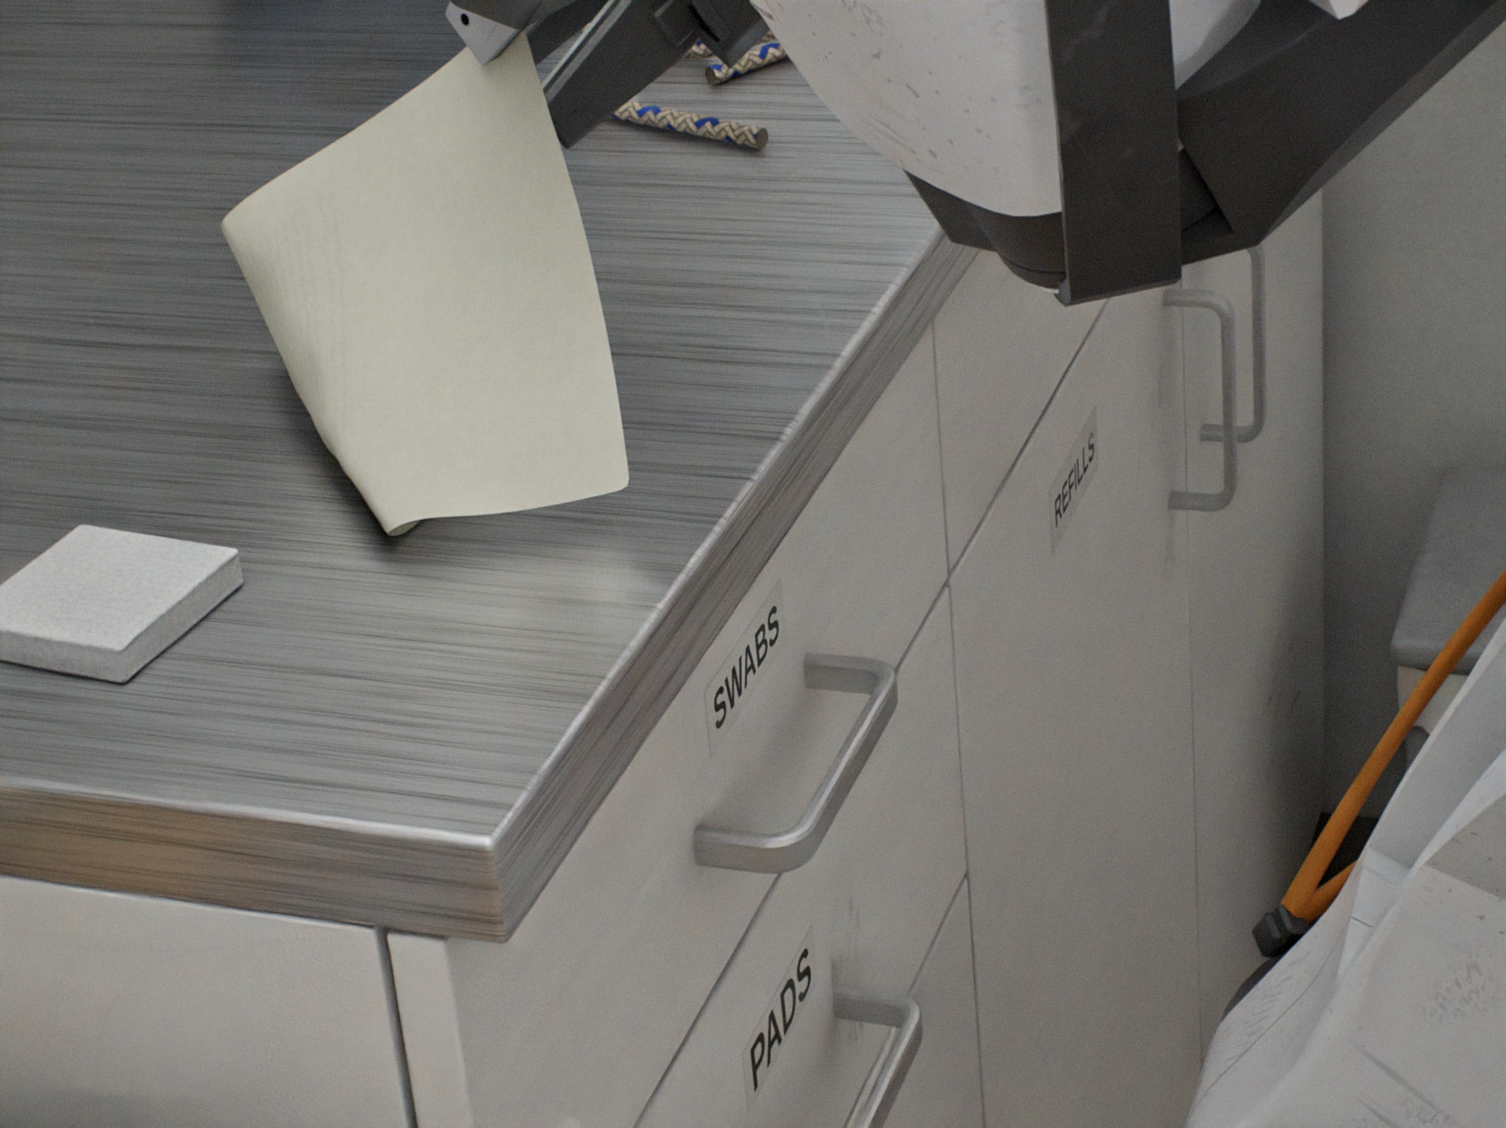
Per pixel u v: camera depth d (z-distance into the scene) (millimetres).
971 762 1236
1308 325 1969
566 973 837
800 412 943
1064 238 515
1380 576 2115
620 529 882
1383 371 2048
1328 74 490
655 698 835
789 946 1025
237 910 779
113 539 886
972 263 1185
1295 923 1066
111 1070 822
